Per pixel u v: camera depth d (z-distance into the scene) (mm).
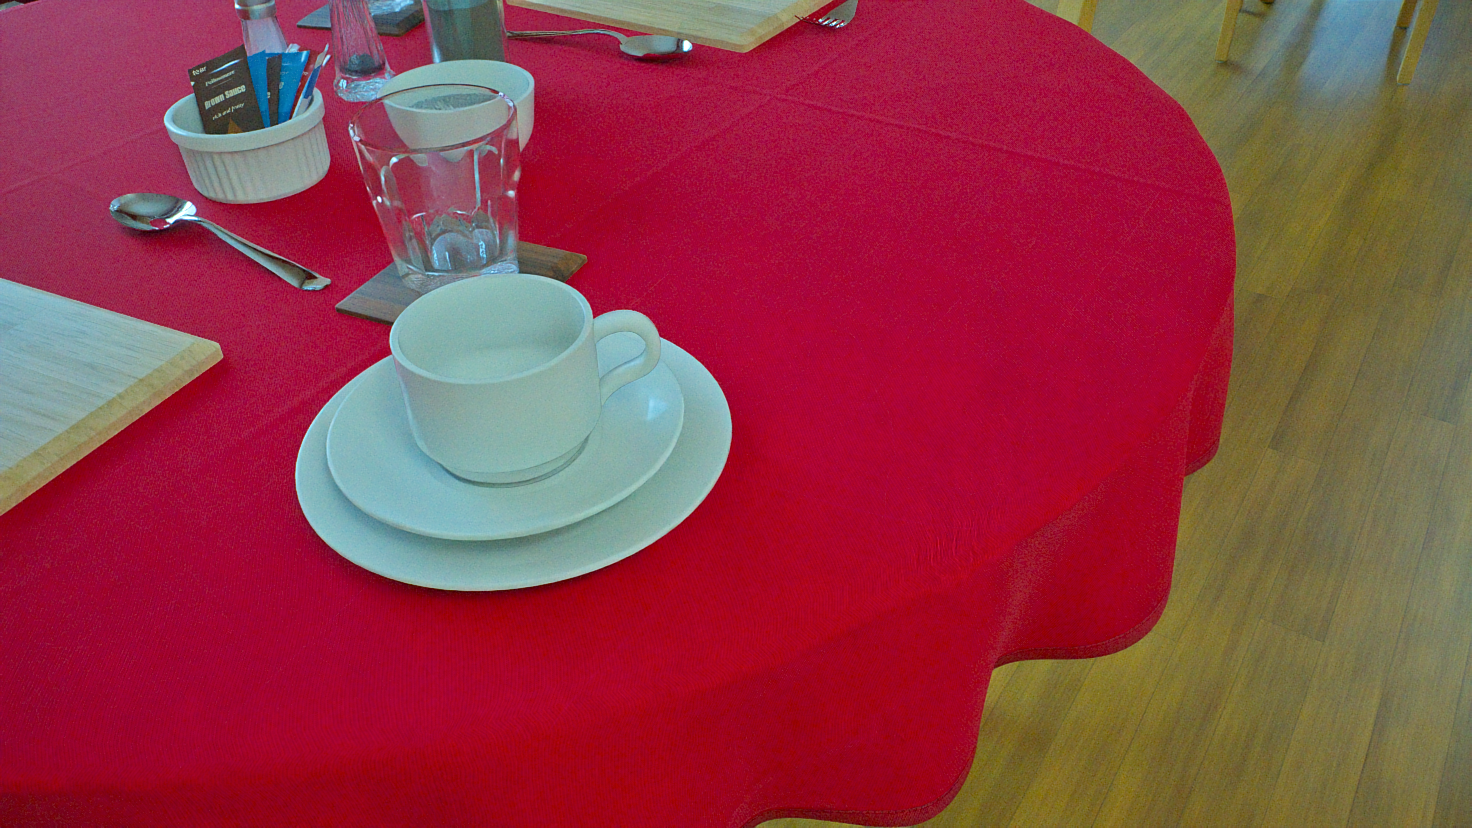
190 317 628
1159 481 560
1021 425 538
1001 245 671
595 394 494
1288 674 1372
